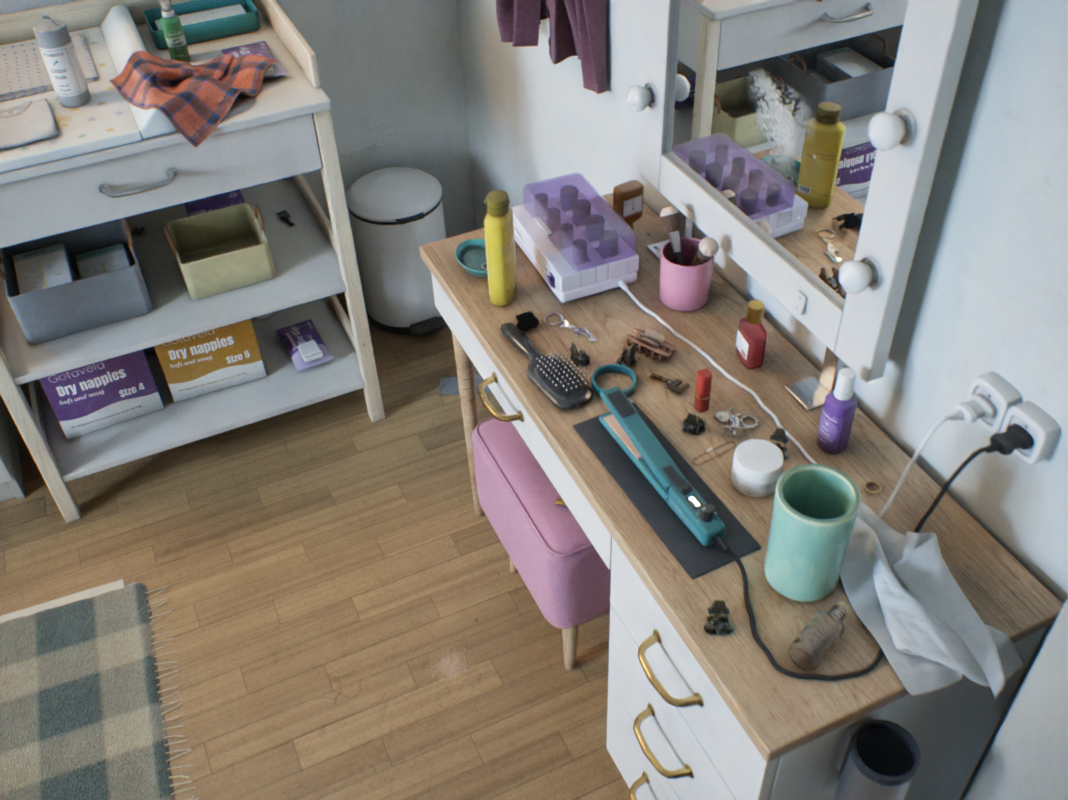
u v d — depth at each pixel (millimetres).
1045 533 1328
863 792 1238
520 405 1703
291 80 2150
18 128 1963
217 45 2293
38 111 2009
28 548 2407
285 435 2663
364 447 2621
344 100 2757
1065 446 1251
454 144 2983
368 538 2398
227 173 2103
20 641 2210
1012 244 1229
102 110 2026
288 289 2386
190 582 2319
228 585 2309
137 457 2437
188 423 2501
